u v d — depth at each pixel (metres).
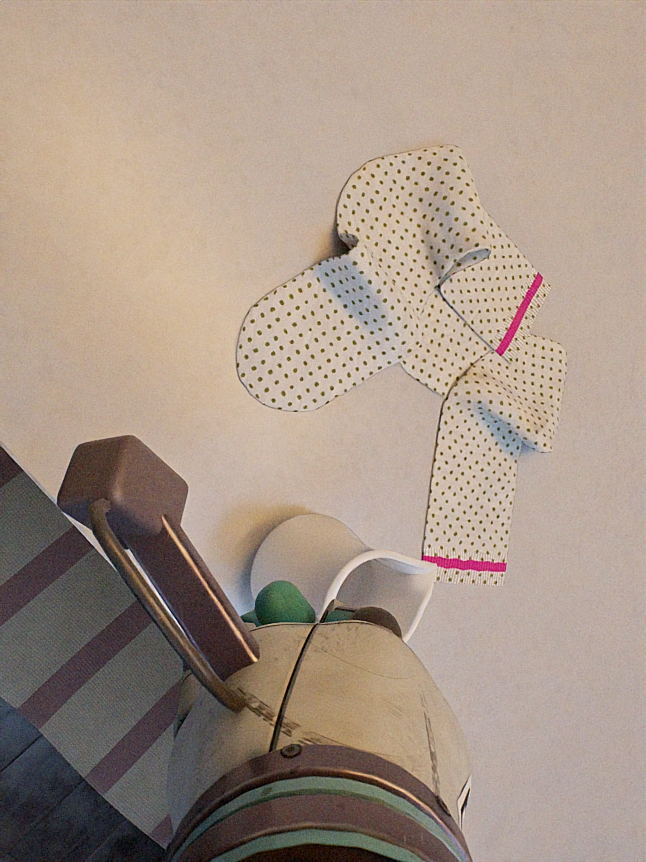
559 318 0.457
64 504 0.136
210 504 0.336
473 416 0.416
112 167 0.311
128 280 0.315
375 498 0.385
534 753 0.450
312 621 0.216
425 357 0.399
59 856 0.978
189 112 0.329
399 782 0.111
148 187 0.319
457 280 0.408
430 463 0.404
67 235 0.302
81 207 0.305
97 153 0.308
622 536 0.492
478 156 0.420
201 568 0.146
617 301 0.486
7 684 0.937
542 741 0.454
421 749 0.131
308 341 0.360
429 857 0.095
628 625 0.497
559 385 0.439
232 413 0.341
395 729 0.131
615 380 0.486
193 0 0.329
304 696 0.134
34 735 0.960
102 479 0.134
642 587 0.504
